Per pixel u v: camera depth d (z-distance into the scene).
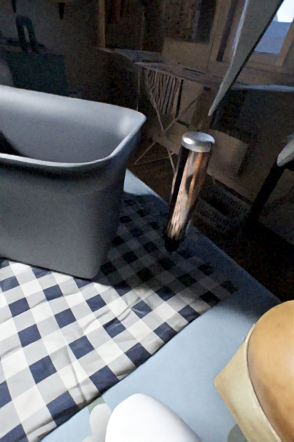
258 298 0.227
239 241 1.558
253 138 1.811
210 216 1.659
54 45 2.241
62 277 0.221
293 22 1.455
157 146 2.824
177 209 0.201
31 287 0.209
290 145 0.136
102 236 0.200
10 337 0.174
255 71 1.651
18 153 0.242
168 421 0.060
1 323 0.181
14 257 0.218
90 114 0.208
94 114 0.207
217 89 1.245
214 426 0.147
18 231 0.184
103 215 0.182
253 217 1.384
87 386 0.156
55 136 0.223
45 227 0.172
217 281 0.237
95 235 0.177
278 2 0.091
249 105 1.805
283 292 1.320
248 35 0.101
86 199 0.144
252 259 1.500
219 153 2.094
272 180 1.209
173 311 0.206
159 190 2.033
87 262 0.195
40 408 0.144
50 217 0.161
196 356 0.179
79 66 2.476
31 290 0.206
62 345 0.174
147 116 2.945
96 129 0.211
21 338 0.174
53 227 0.169
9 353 0.166
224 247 1.559
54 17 2.120
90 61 2.510
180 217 0.206
